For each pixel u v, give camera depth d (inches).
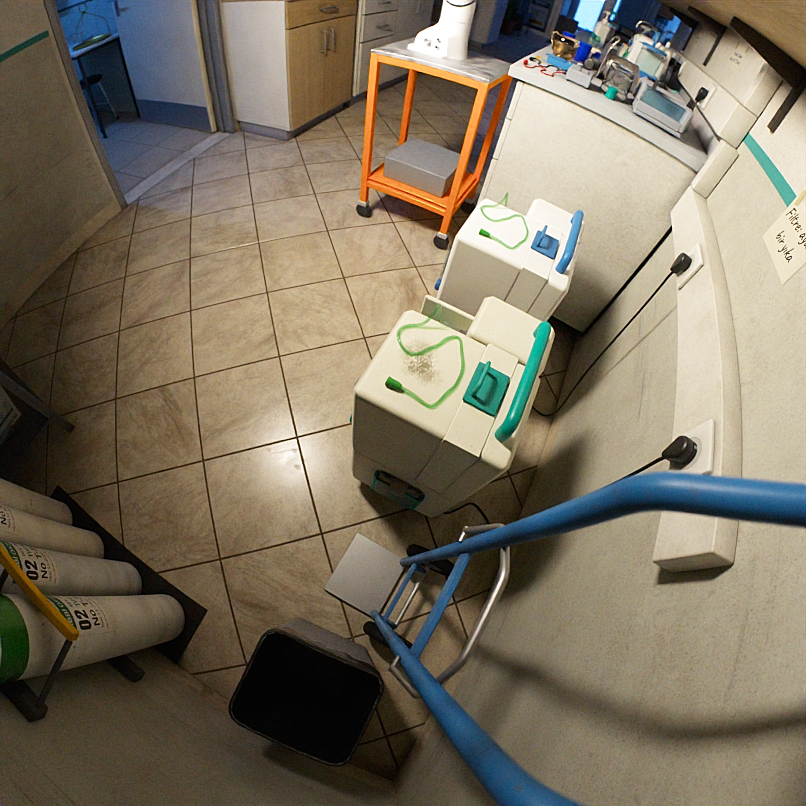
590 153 32.46
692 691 10.72
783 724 5.82
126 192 64.94
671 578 16.25
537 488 44.63
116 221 60.78
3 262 42.86
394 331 26.49
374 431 27.63
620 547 22.46
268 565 40.28
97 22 53.62
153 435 44.71
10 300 47.66
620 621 18.32
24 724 11.52
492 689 27.18
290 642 36.57
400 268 60.75
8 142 31.94
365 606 39.01
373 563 41.08
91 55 64.88
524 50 155.88
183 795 15.25
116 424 44.63
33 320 49.66
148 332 50.88
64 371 46.66
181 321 52.22
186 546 39.82
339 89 76.44
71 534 31.90
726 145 21.82
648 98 27.51
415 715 34.92
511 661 27.39
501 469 23.28
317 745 23.56
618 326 41.54
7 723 10.47
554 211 35.46
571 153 33.60
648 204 33.41
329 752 23.16
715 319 19.01
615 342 40.53
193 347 50.61
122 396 46.34
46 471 40.44
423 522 44.33
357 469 38.73
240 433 46.29
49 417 38.32
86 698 18.42
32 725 11.97
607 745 12.96
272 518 42.54
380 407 24.13
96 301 52.37
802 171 13.03
